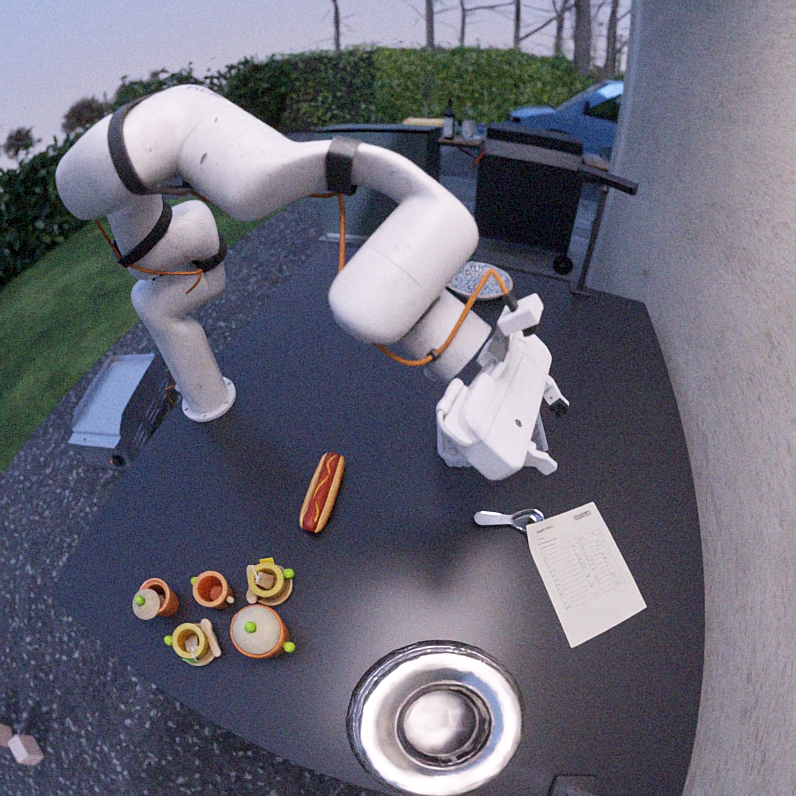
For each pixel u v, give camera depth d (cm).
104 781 55.2
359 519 59.0
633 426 69.8
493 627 46.1
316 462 66.6
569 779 27.9
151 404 163.1
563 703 36.9
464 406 33.0
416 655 35.3
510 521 56.4
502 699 27.5
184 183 31.8
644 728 31.4
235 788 66.4
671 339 93.8
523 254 280.7
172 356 62.1
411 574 52.5
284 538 56.5
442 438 69.8
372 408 75.1
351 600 49.8
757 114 41.4
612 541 53.4
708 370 70.1
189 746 74.4
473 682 29.2
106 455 142.6
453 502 60.7
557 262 253.1
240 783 68.0
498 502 60.3
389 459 66.9
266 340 90.8
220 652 41.7
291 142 26.5
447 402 33.4
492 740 24.9
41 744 55.6
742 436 52.3
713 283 70.5
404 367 83.0
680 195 89.9
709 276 72.7
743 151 50.8
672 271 96.8
